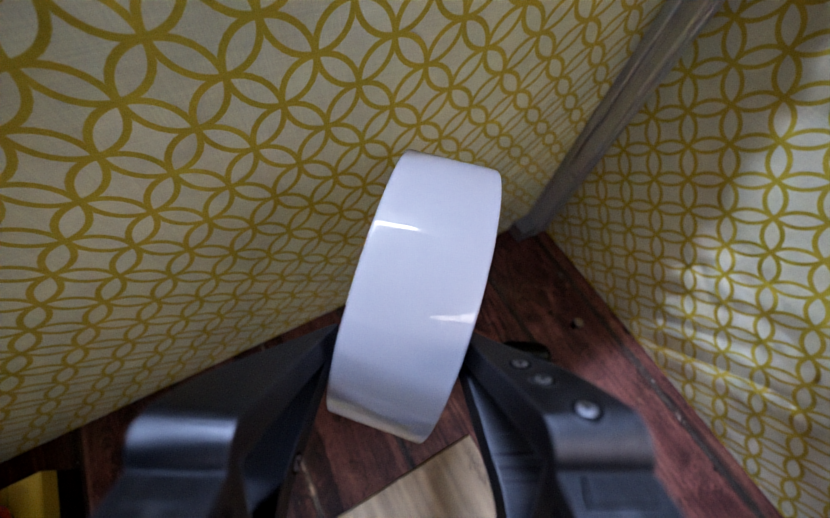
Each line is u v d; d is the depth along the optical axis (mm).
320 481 405
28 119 151
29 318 243
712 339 408
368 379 119
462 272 112
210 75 172
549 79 307
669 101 351
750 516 414
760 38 276
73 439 409
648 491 63
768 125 292
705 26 303
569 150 448
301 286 398
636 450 66
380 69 216
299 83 198
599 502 61
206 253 276
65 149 168
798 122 276
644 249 440
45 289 229
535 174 459
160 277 273
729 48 295
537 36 257
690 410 467
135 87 161
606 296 529
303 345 111
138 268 254
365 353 115
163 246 248
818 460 358
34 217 187
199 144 199
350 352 116
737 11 282
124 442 411
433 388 115
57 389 330
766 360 365
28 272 213
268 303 393
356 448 423
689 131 345
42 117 153
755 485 430
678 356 458
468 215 120
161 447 64
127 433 415
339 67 202
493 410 110
